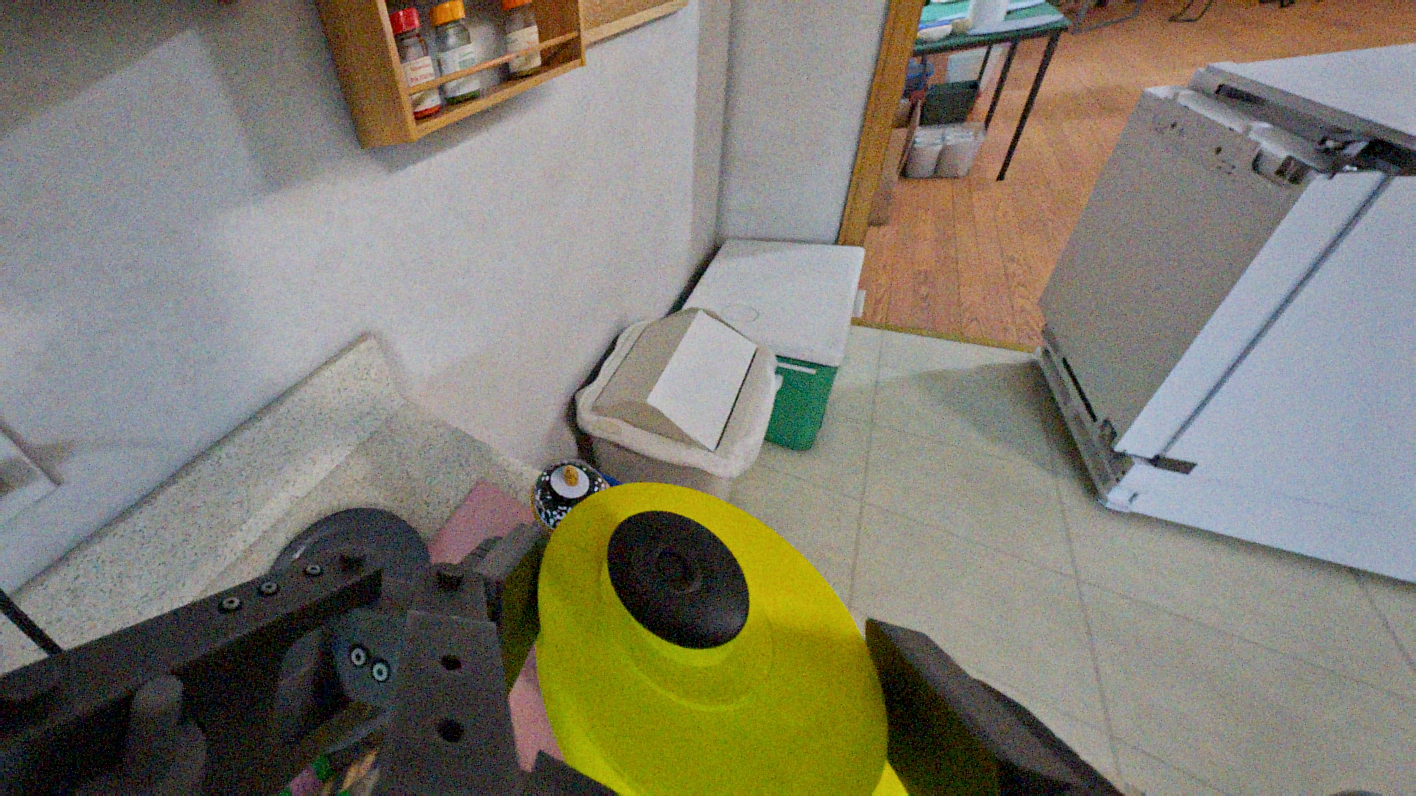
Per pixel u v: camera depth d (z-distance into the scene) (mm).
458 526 368
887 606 897
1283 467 751
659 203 1177
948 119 2747
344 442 489
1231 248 706
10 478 301
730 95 1461
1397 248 596
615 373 964
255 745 57
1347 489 721
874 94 1222
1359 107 643
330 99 431
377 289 517
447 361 636
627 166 981
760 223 1588
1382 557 740
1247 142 700
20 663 311
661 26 982
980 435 1134
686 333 917
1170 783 646
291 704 69
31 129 283
